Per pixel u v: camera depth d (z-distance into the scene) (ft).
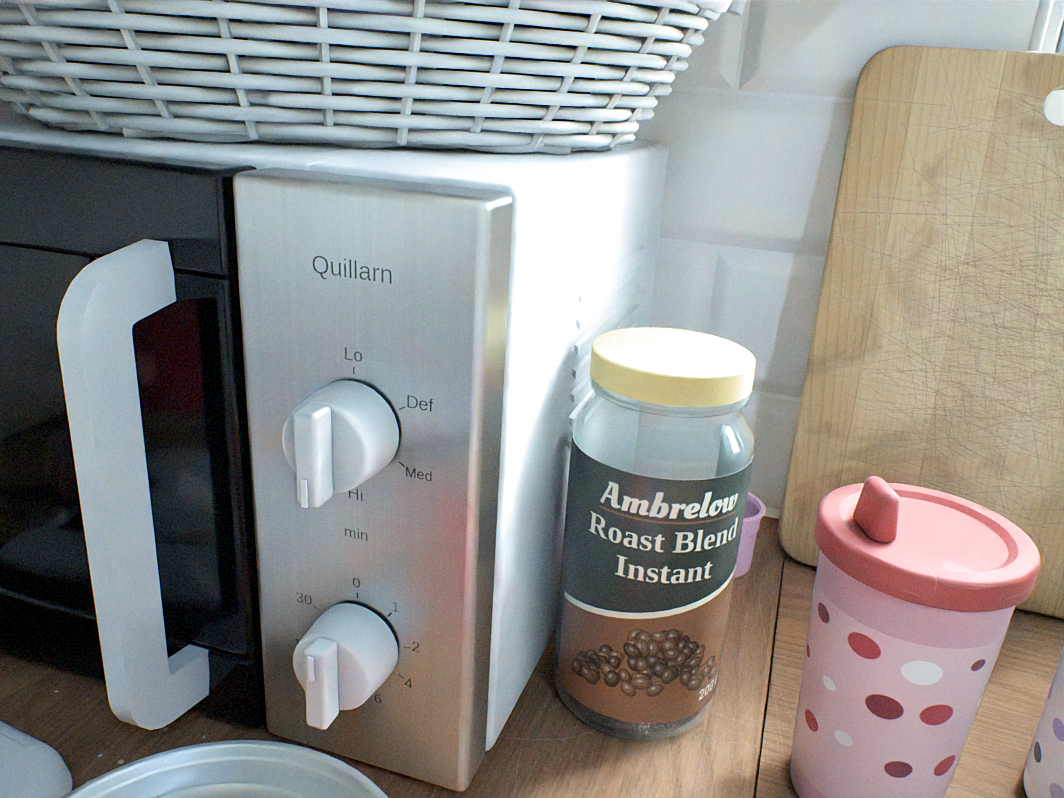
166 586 1.212
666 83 1.469
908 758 1.118
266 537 1.124
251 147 1.165
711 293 1.982
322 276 0.971
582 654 1.326
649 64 1.301
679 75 1.845
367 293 0.961
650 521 1.199
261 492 1.102
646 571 1.227
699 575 1.240
